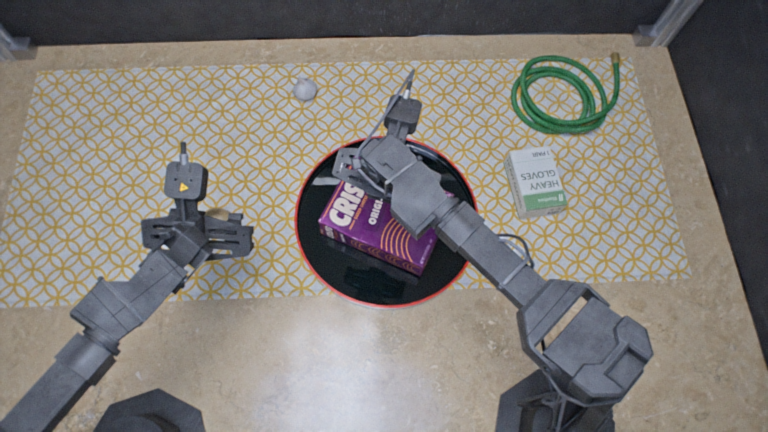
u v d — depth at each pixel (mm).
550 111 1160
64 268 993
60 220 1029
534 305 574
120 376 925
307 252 1017
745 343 983
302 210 1049
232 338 957
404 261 959
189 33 1174
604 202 1082
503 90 1176
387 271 1008
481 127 1139
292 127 1123
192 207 678
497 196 1079
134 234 1023
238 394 921
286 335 962
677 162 1124
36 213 1032
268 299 986
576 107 1166
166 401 904
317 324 971
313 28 1187
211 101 1141
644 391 945
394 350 958
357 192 996
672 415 931
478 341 969
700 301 1011
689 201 1090
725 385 953
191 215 687
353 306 986
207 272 1000
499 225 1055
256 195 1062
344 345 959
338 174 749
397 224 972
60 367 542
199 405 912
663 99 1184
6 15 1095
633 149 1131
